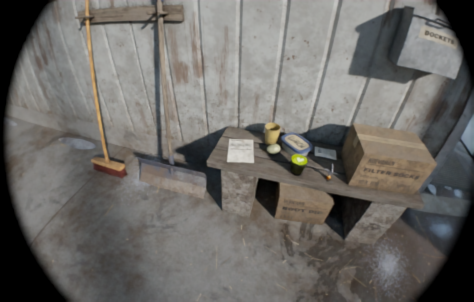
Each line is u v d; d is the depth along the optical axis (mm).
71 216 1294
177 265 1106
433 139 1091
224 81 1244
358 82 1042
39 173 1579
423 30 717
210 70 1225
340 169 1120
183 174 1507
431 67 787
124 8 1095
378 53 936
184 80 1312
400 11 802
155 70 1323
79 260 1067
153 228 1279
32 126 2146
